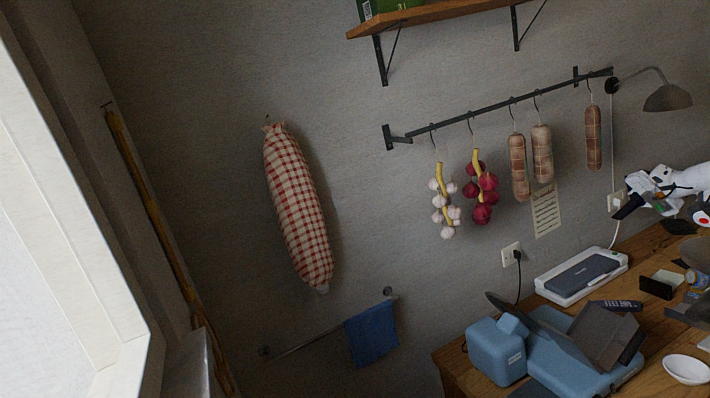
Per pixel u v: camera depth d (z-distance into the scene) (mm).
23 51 463
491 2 1012
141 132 870
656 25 1576
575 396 1006
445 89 1199
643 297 1381
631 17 1504
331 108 1052
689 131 1823
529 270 1528
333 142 1073
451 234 1106
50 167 433
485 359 1138
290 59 981
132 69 841
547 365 1114
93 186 516
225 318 1034
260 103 970
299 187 956
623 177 1678
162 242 741
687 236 1671
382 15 856
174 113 891
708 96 1832
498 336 1135
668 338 1192
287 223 973
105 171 543
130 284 499
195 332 629
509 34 1267
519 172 1201
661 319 1268
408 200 1217
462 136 1262
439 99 1197
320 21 996
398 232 1223
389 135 1140
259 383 1113
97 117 617
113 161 612
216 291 1010
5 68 403
